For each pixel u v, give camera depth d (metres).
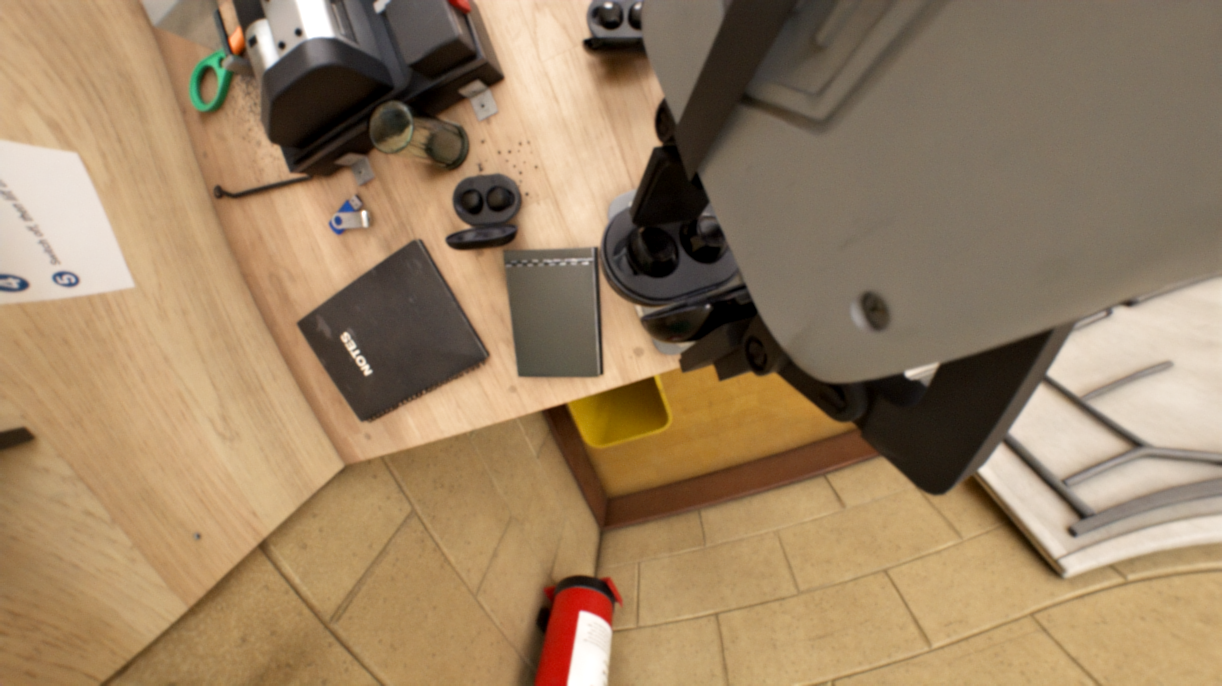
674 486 1.423
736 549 1.079
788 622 0.817
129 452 0.253
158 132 0.338
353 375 0.430
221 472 0.329
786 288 0.059
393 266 0.388
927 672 0.587
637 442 1.415
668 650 0.860
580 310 0.379
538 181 0.364
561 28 0.324
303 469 0.425
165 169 0.342
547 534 0.990
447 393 0.438
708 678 0.761
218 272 0.389
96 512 0.220
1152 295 0.969
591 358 0.391
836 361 0.054
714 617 0.904
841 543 0.957
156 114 0.338
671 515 1.305
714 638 0.849
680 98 0.075
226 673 0.266
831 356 0.054
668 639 0.888
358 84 0.267
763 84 0.052
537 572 0.876
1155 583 0.530
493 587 0.709
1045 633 0.544
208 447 0.325
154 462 0.270
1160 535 0.555
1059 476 0.744
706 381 1.326
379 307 0.402
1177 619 0.489
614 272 0.154
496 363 0.421
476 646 0.600
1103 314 1.007
